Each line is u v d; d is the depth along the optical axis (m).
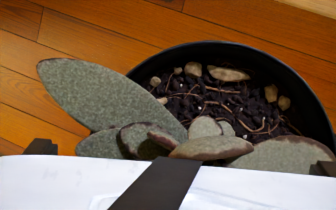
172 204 0.121
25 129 1.723
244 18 1.444
